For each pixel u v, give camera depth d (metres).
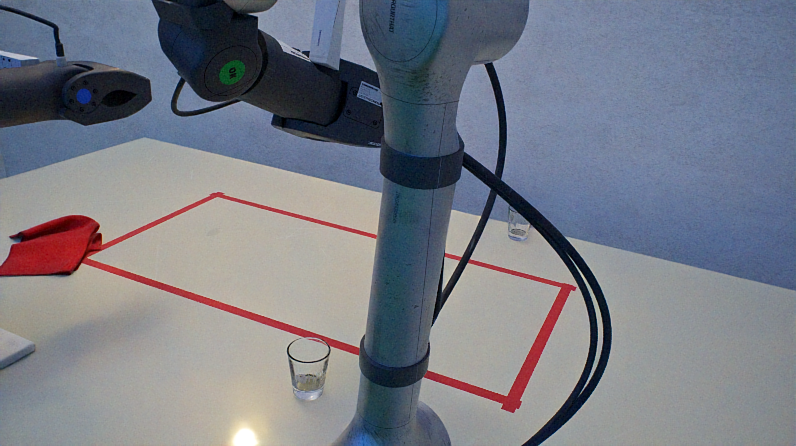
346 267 1.048
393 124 0.356
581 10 1.236
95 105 0.771
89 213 1.173
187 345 0.821
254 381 0.764
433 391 0.770
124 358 0.788
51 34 1.879
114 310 0.884
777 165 1.183
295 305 0.929
